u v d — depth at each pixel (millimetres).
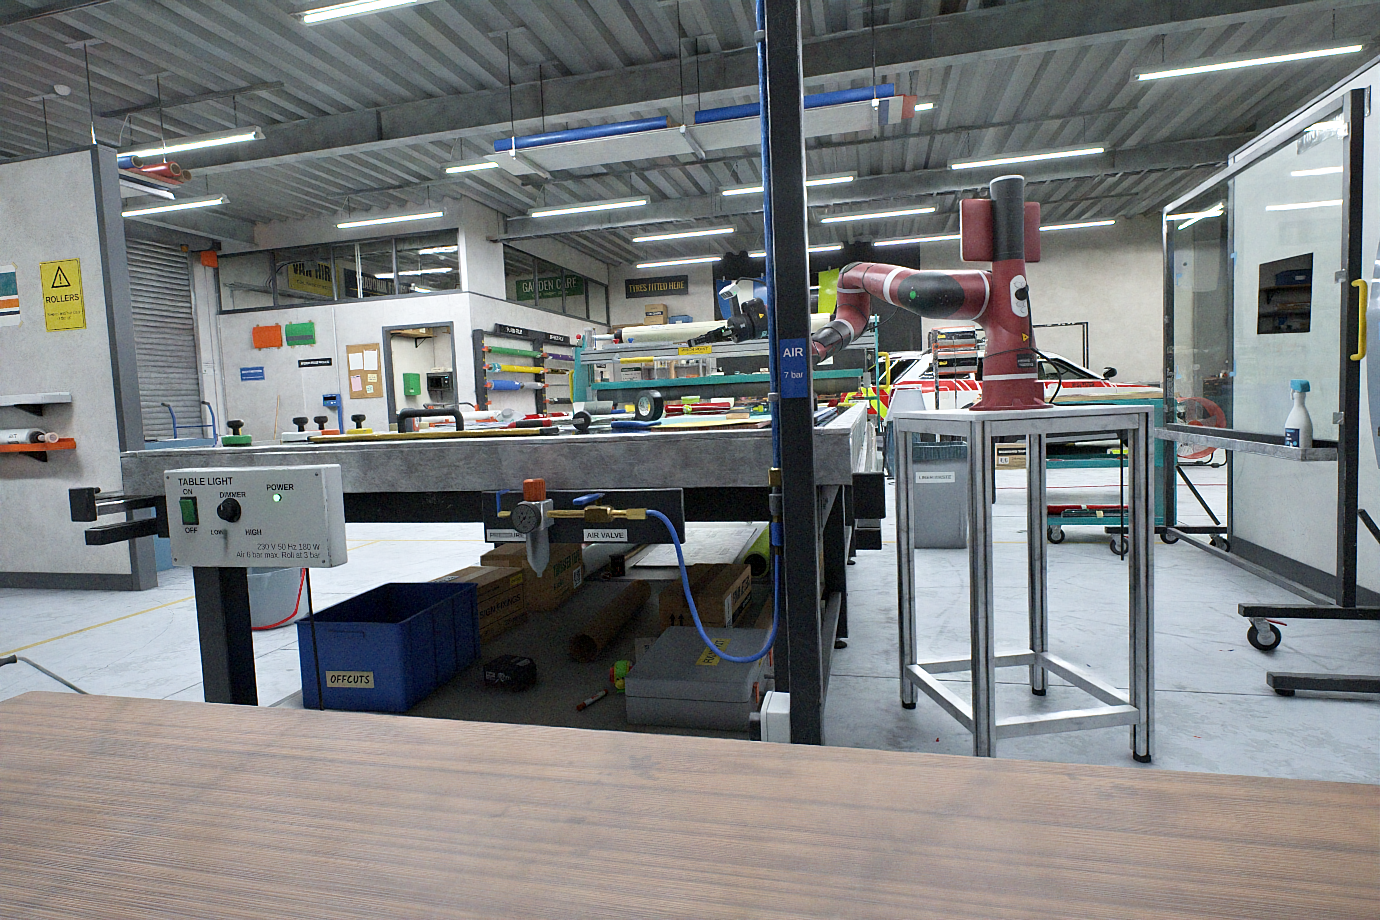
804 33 5828
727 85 5998
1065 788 107
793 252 1128
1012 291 1937
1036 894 85
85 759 131
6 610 3970
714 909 85
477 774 119
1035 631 2271
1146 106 7715
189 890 93
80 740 139
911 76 6716
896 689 2387
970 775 112
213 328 10741
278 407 10649
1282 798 102
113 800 116
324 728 139
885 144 8324
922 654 2691
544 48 5829
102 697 160
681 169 8957
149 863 99
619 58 5971
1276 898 83
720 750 124
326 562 1480
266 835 104
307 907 89
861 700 2314
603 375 13668
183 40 5490
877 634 2936
